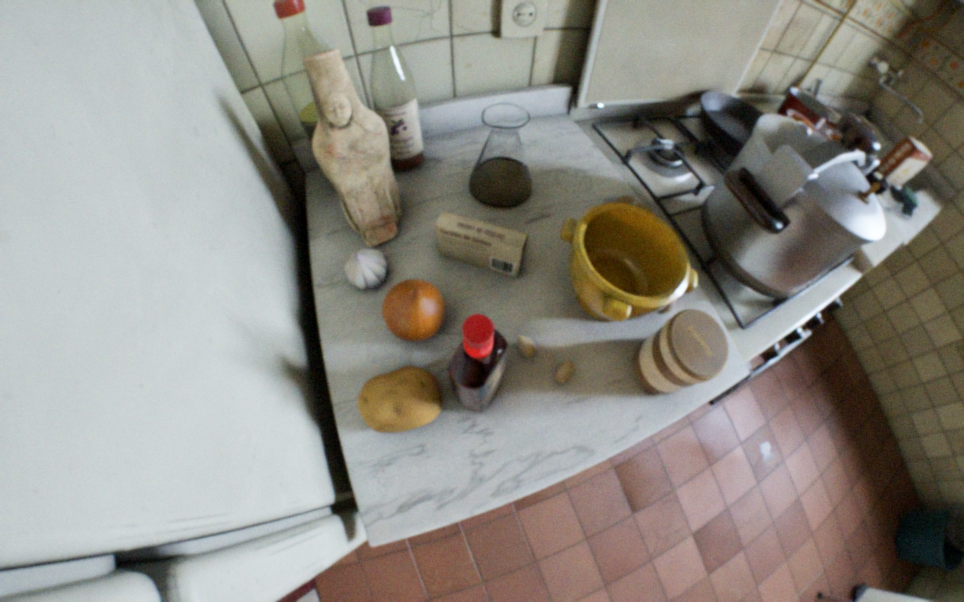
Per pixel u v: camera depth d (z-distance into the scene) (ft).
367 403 1.027
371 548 3.178
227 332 0.749
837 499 3.179
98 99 0.360
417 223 1.518
